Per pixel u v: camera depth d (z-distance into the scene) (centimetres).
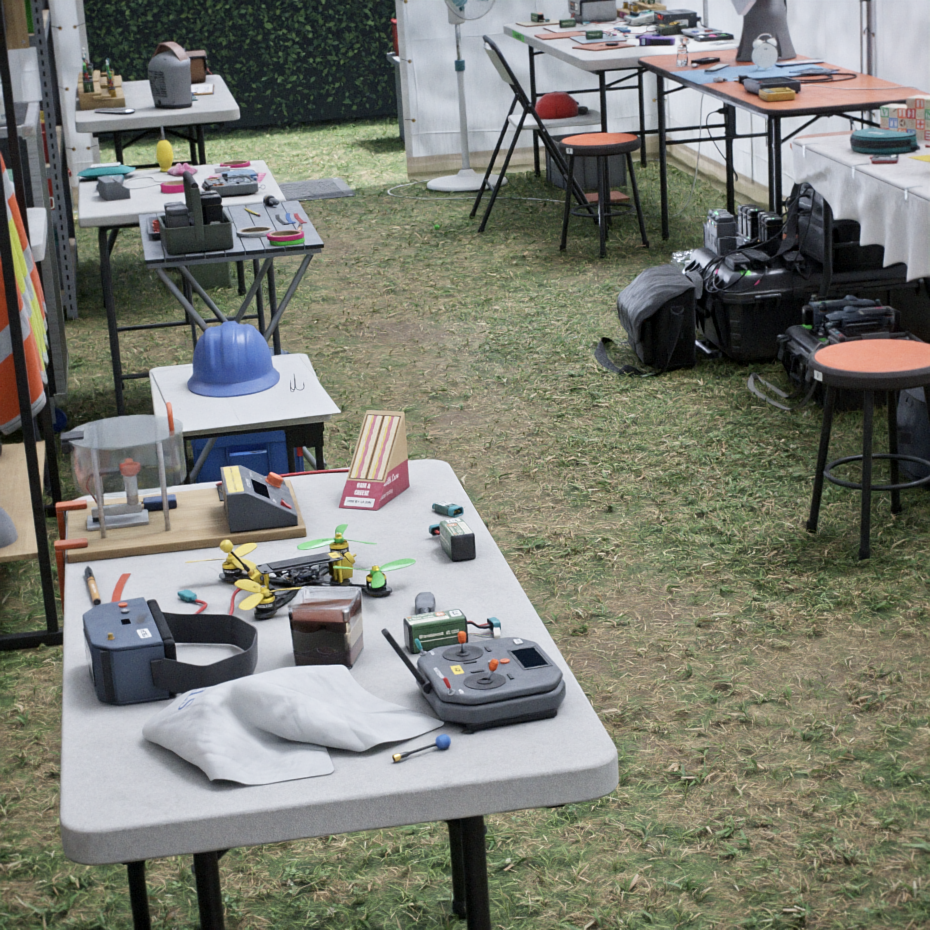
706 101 1009.4
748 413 632.4
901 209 562.6
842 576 496.3
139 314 815.1
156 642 255.7
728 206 926.7
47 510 575.8
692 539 524.1
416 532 312.7
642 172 1051.3
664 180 882.6
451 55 1062.1
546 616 483.4
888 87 745.6
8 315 463.2
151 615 264.6
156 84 812.5
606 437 617.5
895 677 438.1
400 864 373.0
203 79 888.6
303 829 229.5
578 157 1010.9
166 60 807.5
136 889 342.1
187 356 744.9
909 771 395.8
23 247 542.5
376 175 1099.6
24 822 398.3
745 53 842.9
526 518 551.3
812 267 676.0
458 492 329.9
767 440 601.4
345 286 841.0
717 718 424.0
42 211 617.3
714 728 419.5
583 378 682.9
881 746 406.9
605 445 609.8
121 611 265.6
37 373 475.8
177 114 798.8
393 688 257.1
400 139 1217.9
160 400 510.4
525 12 1062.2
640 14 1010.5
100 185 645.9
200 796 231.6
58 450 640.1
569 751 236.8
